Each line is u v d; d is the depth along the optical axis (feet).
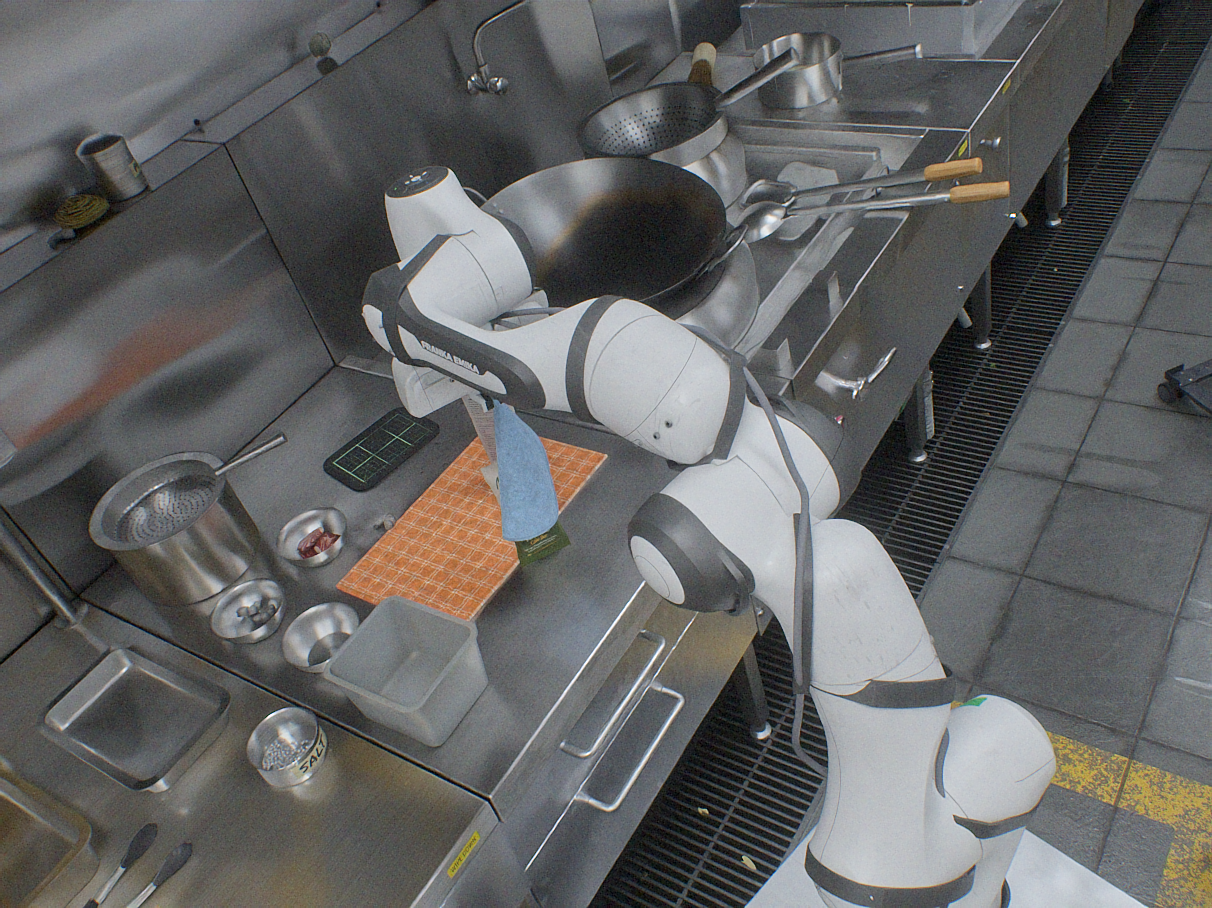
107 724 4.921
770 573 2.892
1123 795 6.352
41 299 5.206
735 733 7.243
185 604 5.403
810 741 7.072
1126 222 10.461
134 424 5.731
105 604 5.561
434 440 5.968
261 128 6.001
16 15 5.240
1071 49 8.979
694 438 2.931
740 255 6.397
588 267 6.764
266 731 4.584
